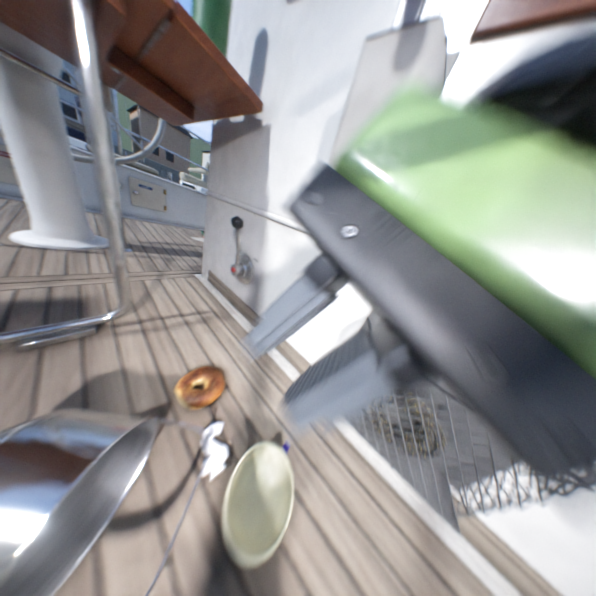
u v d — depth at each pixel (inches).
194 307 23.16
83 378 11.82
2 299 14.79
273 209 17.33
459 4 7.56
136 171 48.92
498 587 9.59
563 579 8.11
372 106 8.02
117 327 16.32
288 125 14.62
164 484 8.90
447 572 9.39
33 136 19.84
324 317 15.24
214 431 11.35
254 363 18.10
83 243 26.81
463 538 10.71
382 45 7.26
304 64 12.83
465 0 7.43
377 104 7.87
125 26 10.73
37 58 17.81
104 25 9.43
